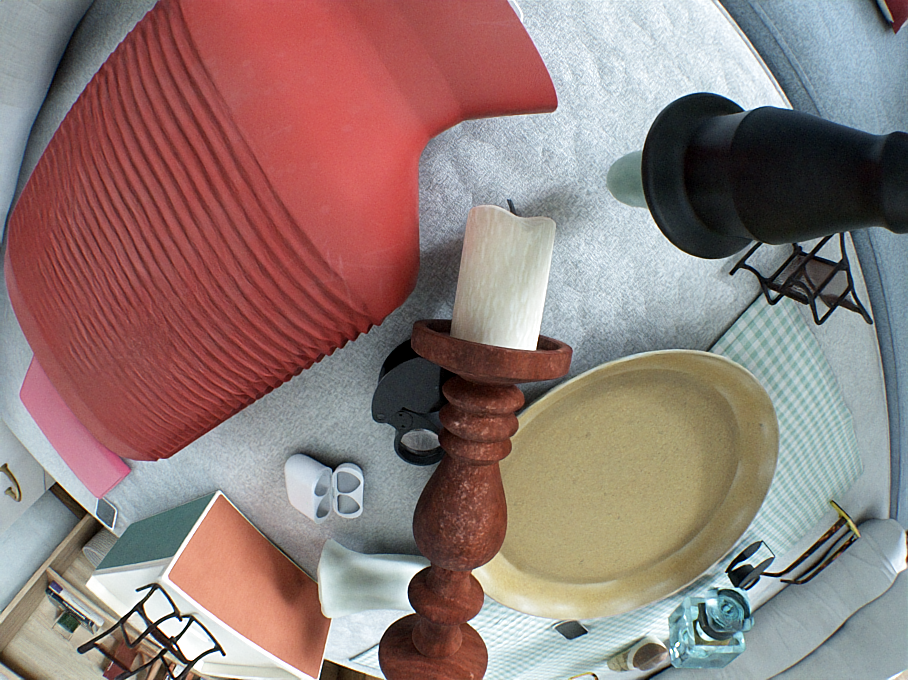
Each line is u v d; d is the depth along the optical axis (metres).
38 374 0.193
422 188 0.176
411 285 0.148
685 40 0.147
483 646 0.202
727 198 0.079
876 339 0.228
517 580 0.250
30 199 0.107
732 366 0.182
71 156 0.102
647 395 0.211
